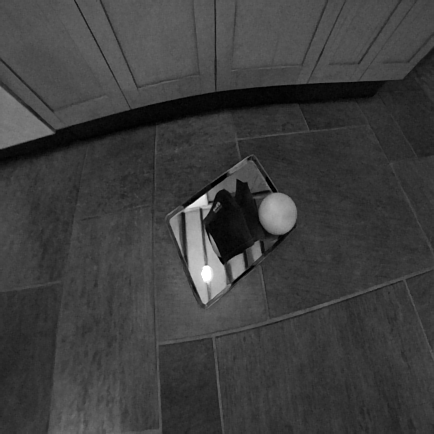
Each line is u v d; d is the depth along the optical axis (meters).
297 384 0.399
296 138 0.655
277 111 0.705
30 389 0.401
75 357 0.429
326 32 0.437
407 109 0.713
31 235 0.553
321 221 0.541
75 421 0.380
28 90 0.421
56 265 0.516
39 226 0.564
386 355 0.406
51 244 0.540
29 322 0.458
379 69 0.556
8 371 0.414
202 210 0.565
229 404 0.391
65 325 0.456
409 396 0.372
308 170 0.606
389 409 0.366
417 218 0.534
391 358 0.403
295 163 0.617
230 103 0.695
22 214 0.583
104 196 0.595
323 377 0.400
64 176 0.633
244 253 0.517
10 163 0.672
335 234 0.525
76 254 0.527
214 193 0.583
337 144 0.644
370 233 0.521
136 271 0.507
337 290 0.470
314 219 0.544
